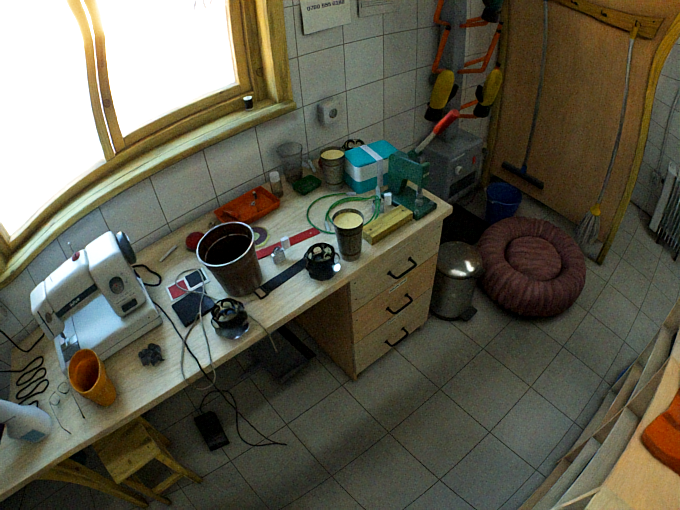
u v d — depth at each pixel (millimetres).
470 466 1405
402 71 1608
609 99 1552
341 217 1124
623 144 1625
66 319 950
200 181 1287
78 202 998
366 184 1385
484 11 1329
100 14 713
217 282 1143
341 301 1337
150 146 1155
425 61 1658
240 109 1303
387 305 1470
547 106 1926
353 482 1394
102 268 837
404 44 1520
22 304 910
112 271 862
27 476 642
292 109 1320
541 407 1553
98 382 762
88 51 756
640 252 2164
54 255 988
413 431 1541
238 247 1129
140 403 860
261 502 1322
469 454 1444
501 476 1350
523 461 1383
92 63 802
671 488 488
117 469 943
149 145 1151
